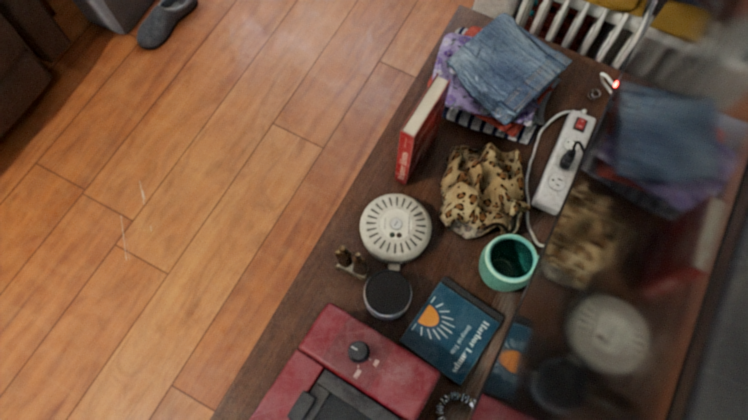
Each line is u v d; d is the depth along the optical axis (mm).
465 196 1007
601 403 253
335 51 1945
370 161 1095
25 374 1534
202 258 1661
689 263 234
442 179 1048
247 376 942
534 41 1117
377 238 994
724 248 212
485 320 970
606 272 346
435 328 964
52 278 1634
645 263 286
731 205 223
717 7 404
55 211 1712
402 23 1993
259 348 959
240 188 1747
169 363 1548
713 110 300
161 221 1703
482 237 1038
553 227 650
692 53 408
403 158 983
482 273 956
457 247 1031
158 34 1913
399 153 974
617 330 278
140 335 1575
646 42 648
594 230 433
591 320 328
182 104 1858
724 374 186
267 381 939
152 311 1601
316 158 1789
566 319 384
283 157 1789
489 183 1053
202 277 1639
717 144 270
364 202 1062
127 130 1820
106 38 1954
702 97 331
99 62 1917
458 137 1117
